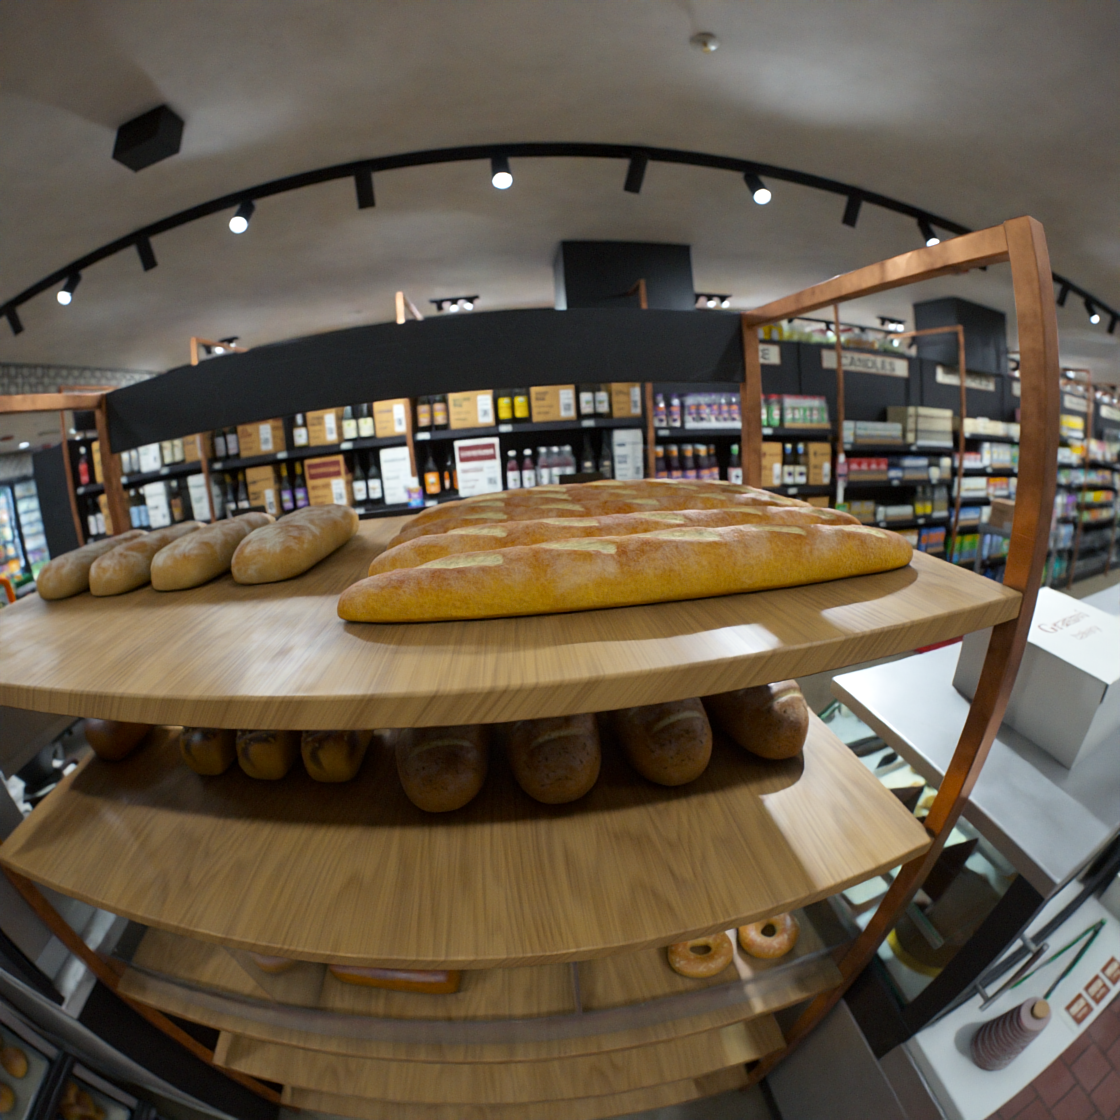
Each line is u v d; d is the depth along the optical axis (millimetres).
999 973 340
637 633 311
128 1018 377
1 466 3672
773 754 550
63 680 241
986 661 337
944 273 336
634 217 2125
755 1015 458
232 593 439
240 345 3692
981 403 3193
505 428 2519
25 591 2690
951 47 492
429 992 517
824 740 587
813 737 598
